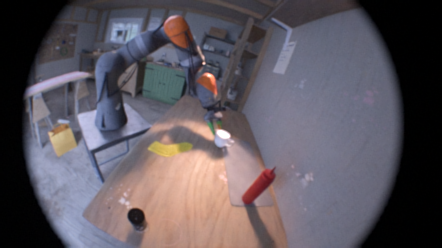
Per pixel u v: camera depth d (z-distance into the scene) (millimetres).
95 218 211
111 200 288
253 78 1426
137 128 733
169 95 2829
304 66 567
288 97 686
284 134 639
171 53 2787
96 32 2321
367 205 123
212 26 2235
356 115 241
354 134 240
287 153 565
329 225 206
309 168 396
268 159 719
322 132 383
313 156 397
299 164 459
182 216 345
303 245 245
